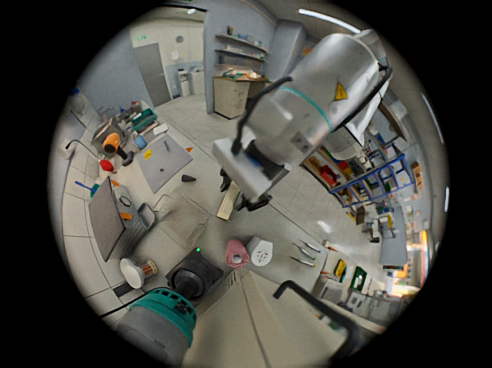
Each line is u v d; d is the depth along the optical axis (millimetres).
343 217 1438
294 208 1299
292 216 1242
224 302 105
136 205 224
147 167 289
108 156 216
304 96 62
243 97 1534
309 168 1582
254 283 113
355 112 58
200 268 167
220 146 106
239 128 78
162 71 1065
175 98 2137
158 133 376
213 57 772
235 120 1902
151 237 203
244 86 1297
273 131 83
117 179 224
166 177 296
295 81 60
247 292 102
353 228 1385
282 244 289
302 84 57
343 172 1218
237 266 154
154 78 1061
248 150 137
